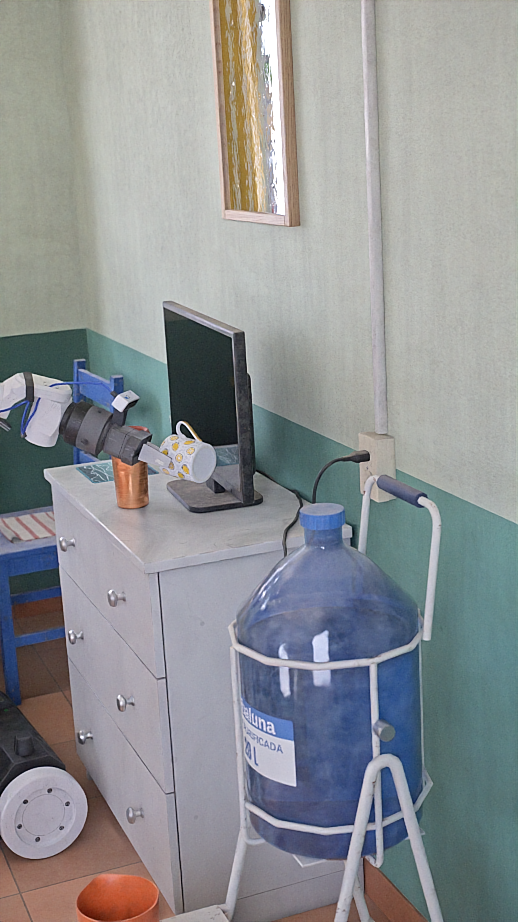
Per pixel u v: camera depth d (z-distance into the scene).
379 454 2.324
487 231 1.952
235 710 1.908
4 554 3.615
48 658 4.058
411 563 2.337
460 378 2.086
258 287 2.837
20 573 3.664
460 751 2.264
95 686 2.952
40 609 4.428
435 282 2.118
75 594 3.015
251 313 2.898
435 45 2.017
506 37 1.837
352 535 2.529
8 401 2.482
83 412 2.504
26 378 2.490
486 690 2.148
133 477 2.705
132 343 3.818
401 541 2.362
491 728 2.151
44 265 4.205
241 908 2.618
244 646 1.877
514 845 2.134
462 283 2.040
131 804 2.782
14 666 3.702
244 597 2.479
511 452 1.976
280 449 2.848
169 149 3.263
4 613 3.658
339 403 2.530
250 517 2.620
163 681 2.452
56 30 4.072
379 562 2.461
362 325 2.389
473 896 2.295
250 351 2.936
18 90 4.066
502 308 1.943
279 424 2.834
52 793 2.914
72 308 4.268
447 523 2.193
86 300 4.249
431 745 2.365
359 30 2.241
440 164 2.052
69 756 3.406
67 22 3.989
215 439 2.655
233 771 2.547
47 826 2.924
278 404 2.824
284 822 1.885
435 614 2.279
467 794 2.262
